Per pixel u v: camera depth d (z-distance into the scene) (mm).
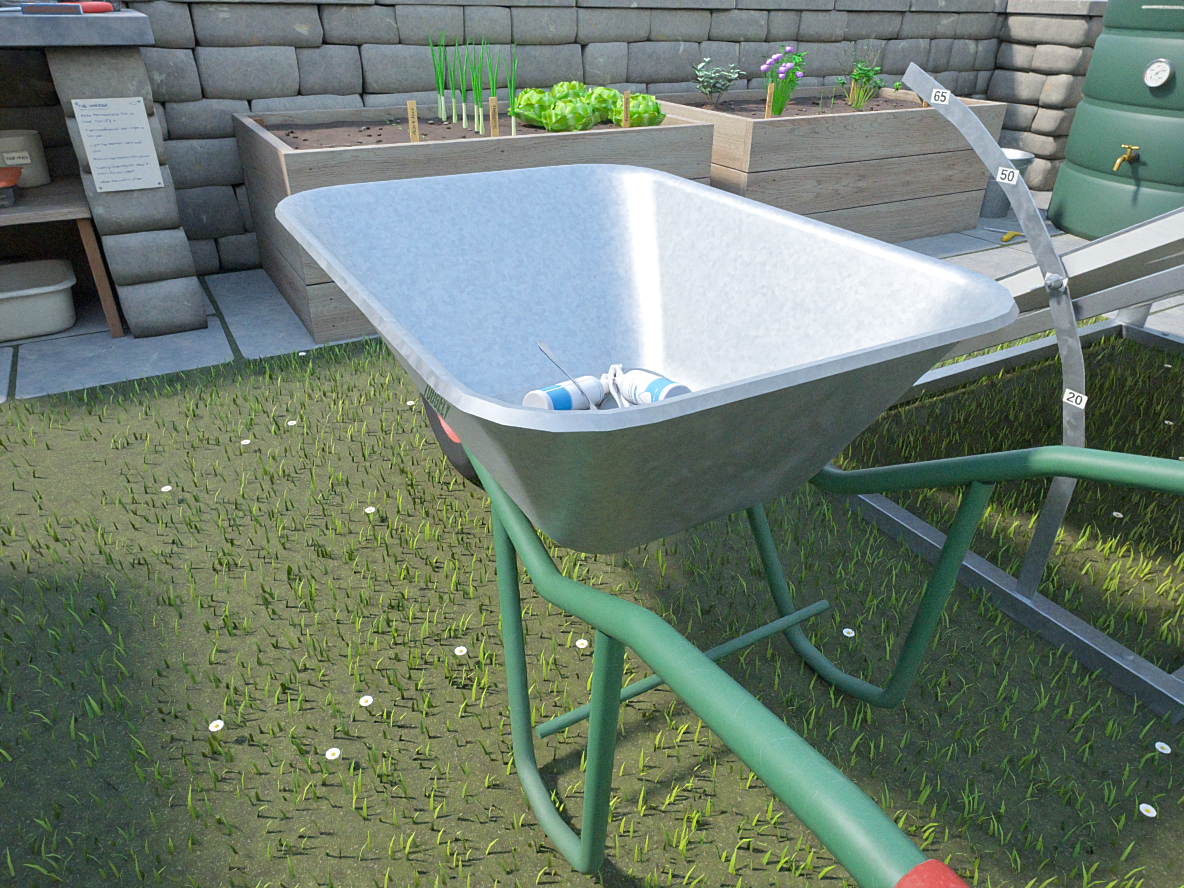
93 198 1974
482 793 961
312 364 2044
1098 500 1556
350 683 1109
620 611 571
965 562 1310
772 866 888
